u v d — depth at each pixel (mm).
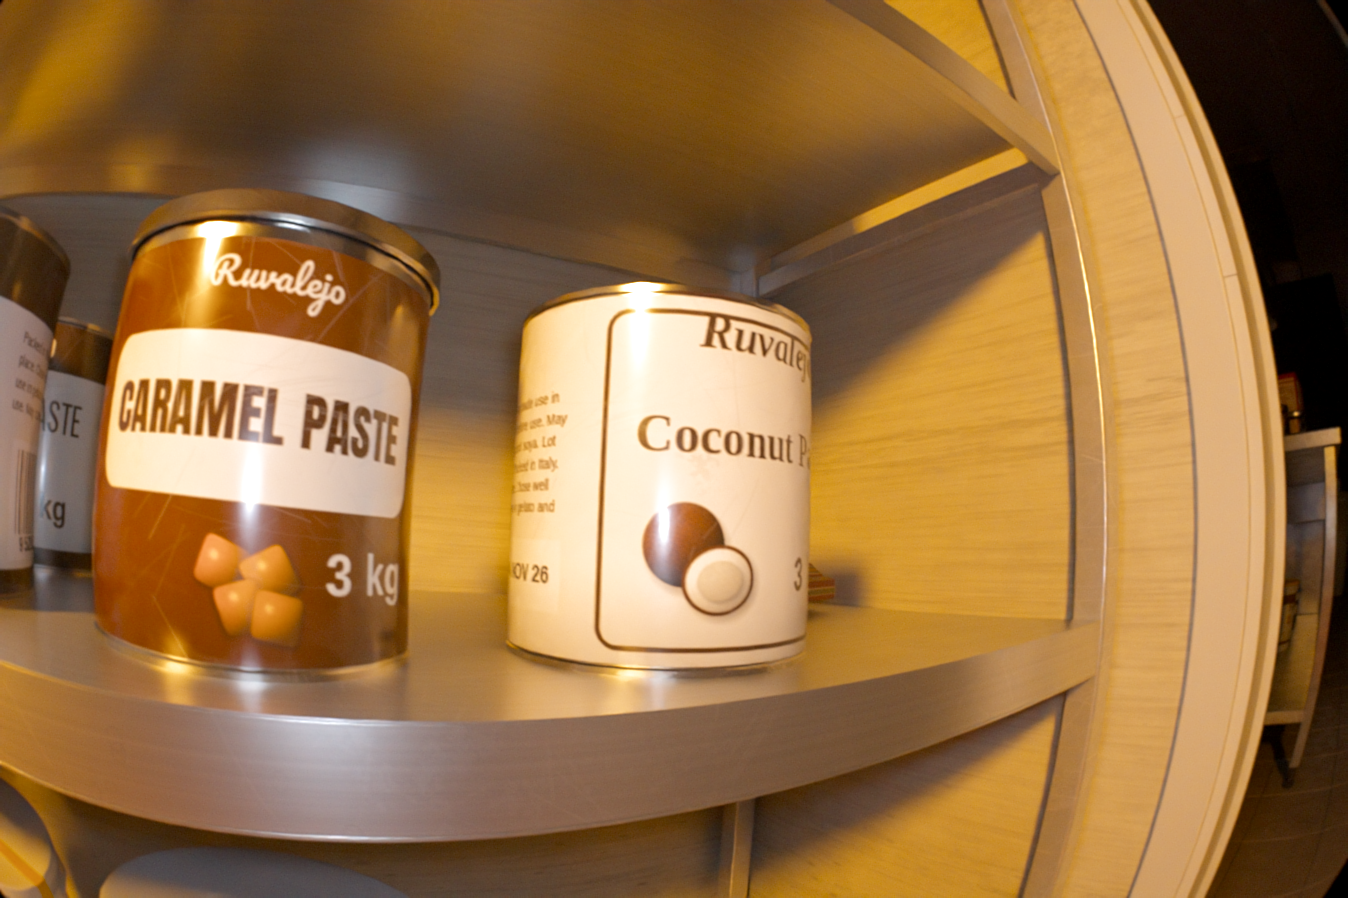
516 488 332
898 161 555
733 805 744
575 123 529
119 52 299
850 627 461
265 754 153
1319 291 4161
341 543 221
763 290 821
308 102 456
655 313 298
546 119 522
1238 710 306
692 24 398
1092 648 395
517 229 703
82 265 457
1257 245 3778
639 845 715
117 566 177
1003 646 335
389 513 248
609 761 208
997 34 500
